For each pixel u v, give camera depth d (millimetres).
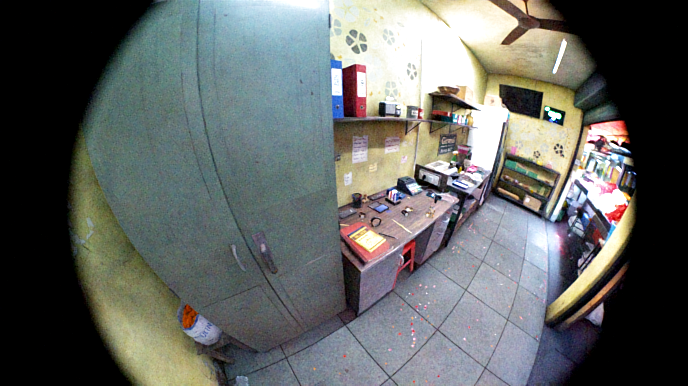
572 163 1424
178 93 216
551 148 1749
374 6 688
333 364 877
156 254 299
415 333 1054
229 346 867
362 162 1293
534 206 2254
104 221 254
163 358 288
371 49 876
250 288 584
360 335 1082
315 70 399
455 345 896
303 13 279
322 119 493
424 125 1579
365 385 736
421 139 1644
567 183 1609
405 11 809
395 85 1138
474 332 944
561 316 569
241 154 391
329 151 562
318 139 515
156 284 537
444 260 1700
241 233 487
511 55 1189
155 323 379
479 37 1128
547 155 1868
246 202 455
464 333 962
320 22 321
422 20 931
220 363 703
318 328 1131
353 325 1160
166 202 292
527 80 1624
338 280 945
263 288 628
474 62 1762
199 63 214
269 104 377
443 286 1410
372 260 855
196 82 234
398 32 896
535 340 645
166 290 610
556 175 1796
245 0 177
